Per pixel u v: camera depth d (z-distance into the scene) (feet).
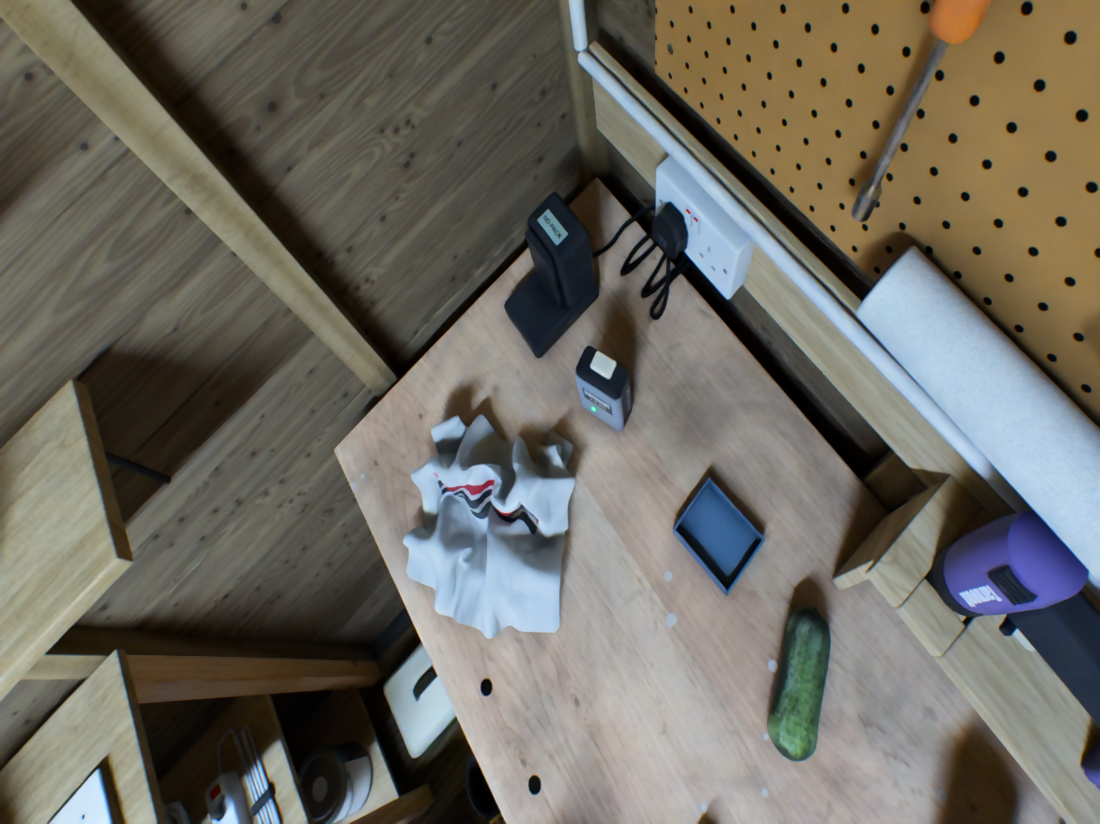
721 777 2.130
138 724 2.651
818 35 1.292
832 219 1.574
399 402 2.921
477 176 2.768
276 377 2.642
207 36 1.659
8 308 1.719
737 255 1.990
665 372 2.663
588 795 2.205
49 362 1.898
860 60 1.233
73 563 1.610
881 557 1.740
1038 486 1.194
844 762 2.064
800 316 2.036
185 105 1.726
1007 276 1.204
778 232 1.889
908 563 1.718
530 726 2.324
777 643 2.225
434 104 2.347
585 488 2.577
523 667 2.400
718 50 1.609
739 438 2.498
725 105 1.714
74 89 1.410
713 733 2.179
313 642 4.610
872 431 2.350
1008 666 1.590
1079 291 1.088
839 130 1.386
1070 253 1.065
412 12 2.045
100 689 2.719
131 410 2.219
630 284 2.843
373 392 3.216
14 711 2.740
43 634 1.562
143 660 2.924
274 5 1.730
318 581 4.069
